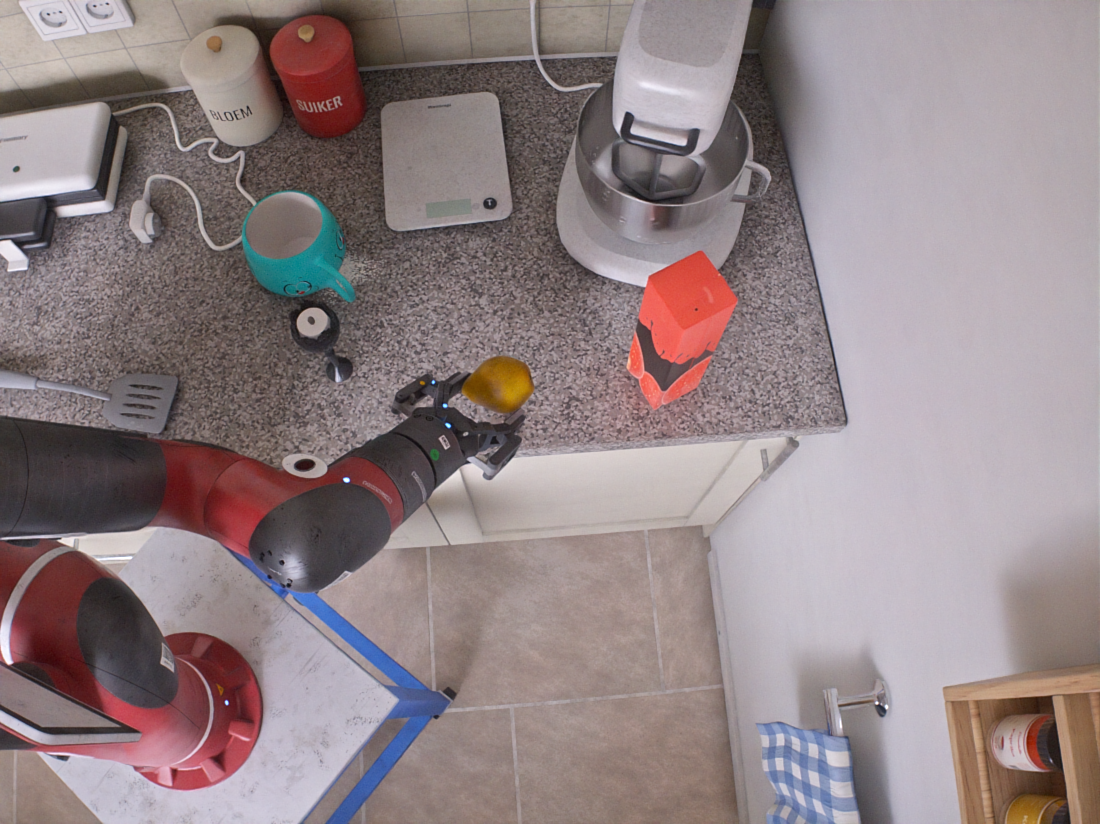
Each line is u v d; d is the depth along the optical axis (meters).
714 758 1.713
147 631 0.760
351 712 1.041
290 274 0.976
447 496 1.334
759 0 0.880
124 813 0.982
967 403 0.728
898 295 0.855
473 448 0.863
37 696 0.610
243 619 1.079
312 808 1.023
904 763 0.886
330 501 0.697
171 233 1.095
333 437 0.997
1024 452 0.639
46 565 0.734
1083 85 0.515
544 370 1.033
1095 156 0.515
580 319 1.059
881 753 0.952
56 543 0.775
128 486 0.635
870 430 0.956
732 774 1.701
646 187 1.077
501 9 1.115
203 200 1.114
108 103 1.177
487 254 1.089
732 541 1.669
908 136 0.793
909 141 0.793
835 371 1.041
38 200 1.032
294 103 1.094
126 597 0.758
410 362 1.034
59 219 1.102
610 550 1.868
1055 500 0.598
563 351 1.043
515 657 1.782
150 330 1.043
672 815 1.670
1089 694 0.440
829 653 1.131
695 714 1.745
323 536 0.680
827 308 1.065
